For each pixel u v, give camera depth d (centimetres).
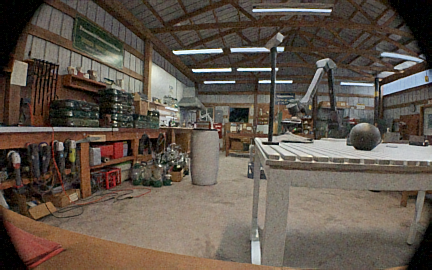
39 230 21.0
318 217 209.2
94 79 301.8
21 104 194.8
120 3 341.7
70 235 21.1
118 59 382.6
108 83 340.2
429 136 204.3
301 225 190.8
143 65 484.6
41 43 222.1
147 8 411.7
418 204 134.8
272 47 69.8
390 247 140.8
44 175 186.6
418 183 36.9
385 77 751.6
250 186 328.6
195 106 723.4
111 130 284.8
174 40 577.9
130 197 250.0
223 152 838.9
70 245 19.1
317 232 175.8
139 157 352.3
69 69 256.9
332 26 402.8
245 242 159.8
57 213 189.2
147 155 371.0
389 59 622.4
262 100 882.7
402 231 164.4
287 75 844.0
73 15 261.9
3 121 181.3
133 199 249.1
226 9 495.0
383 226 179.9
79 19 274.7
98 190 272.0
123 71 402.7
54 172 197.0
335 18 528.6
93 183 259.6
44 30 218.9
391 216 202.3
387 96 743.5
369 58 647.2
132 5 385.8
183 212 216.3
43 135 182.5
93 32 308.4
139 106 386.6
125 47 401.1
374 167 37.8
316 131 851.3
